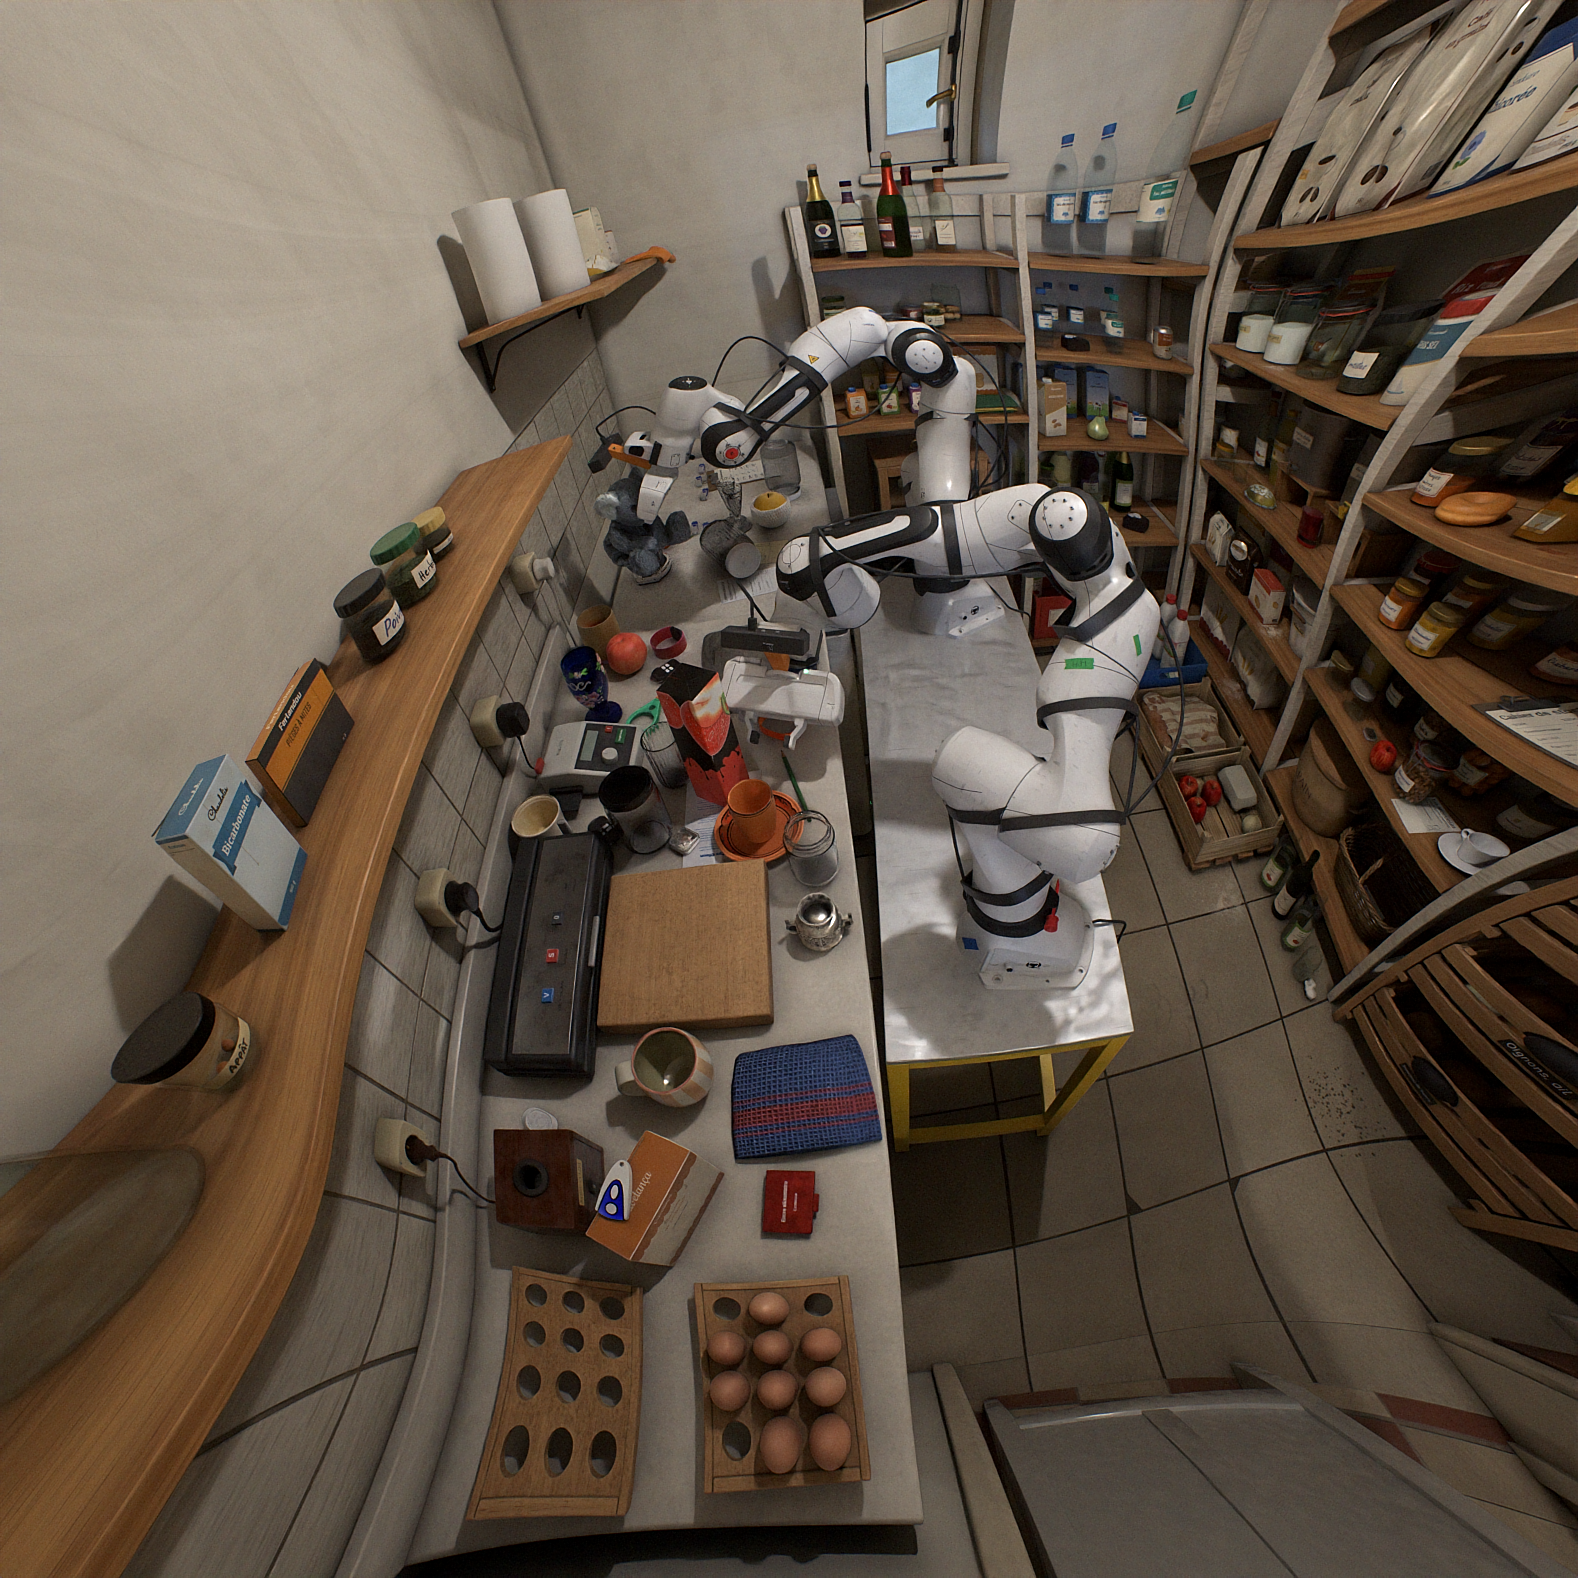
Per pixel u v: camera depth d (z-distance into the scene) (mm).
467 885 858
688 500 2001
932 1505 544
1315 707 1797
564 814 1179
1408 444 1035
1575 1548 939
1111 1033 928
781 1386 506
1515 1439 982
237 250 526
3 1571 233
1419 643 1097
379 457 773
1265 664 1933
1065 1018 960
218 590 483
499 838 1072
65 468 383
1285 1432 809
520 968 904
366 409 719
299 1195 295
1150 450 1862
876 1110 780
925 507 898
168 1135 328
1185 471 1923
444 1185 692
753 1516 491
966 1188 1440
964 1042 968
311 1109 331
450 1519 524
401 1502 511
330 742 548
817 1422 487
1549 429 1007
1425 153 1031
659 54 1249
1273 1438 795
